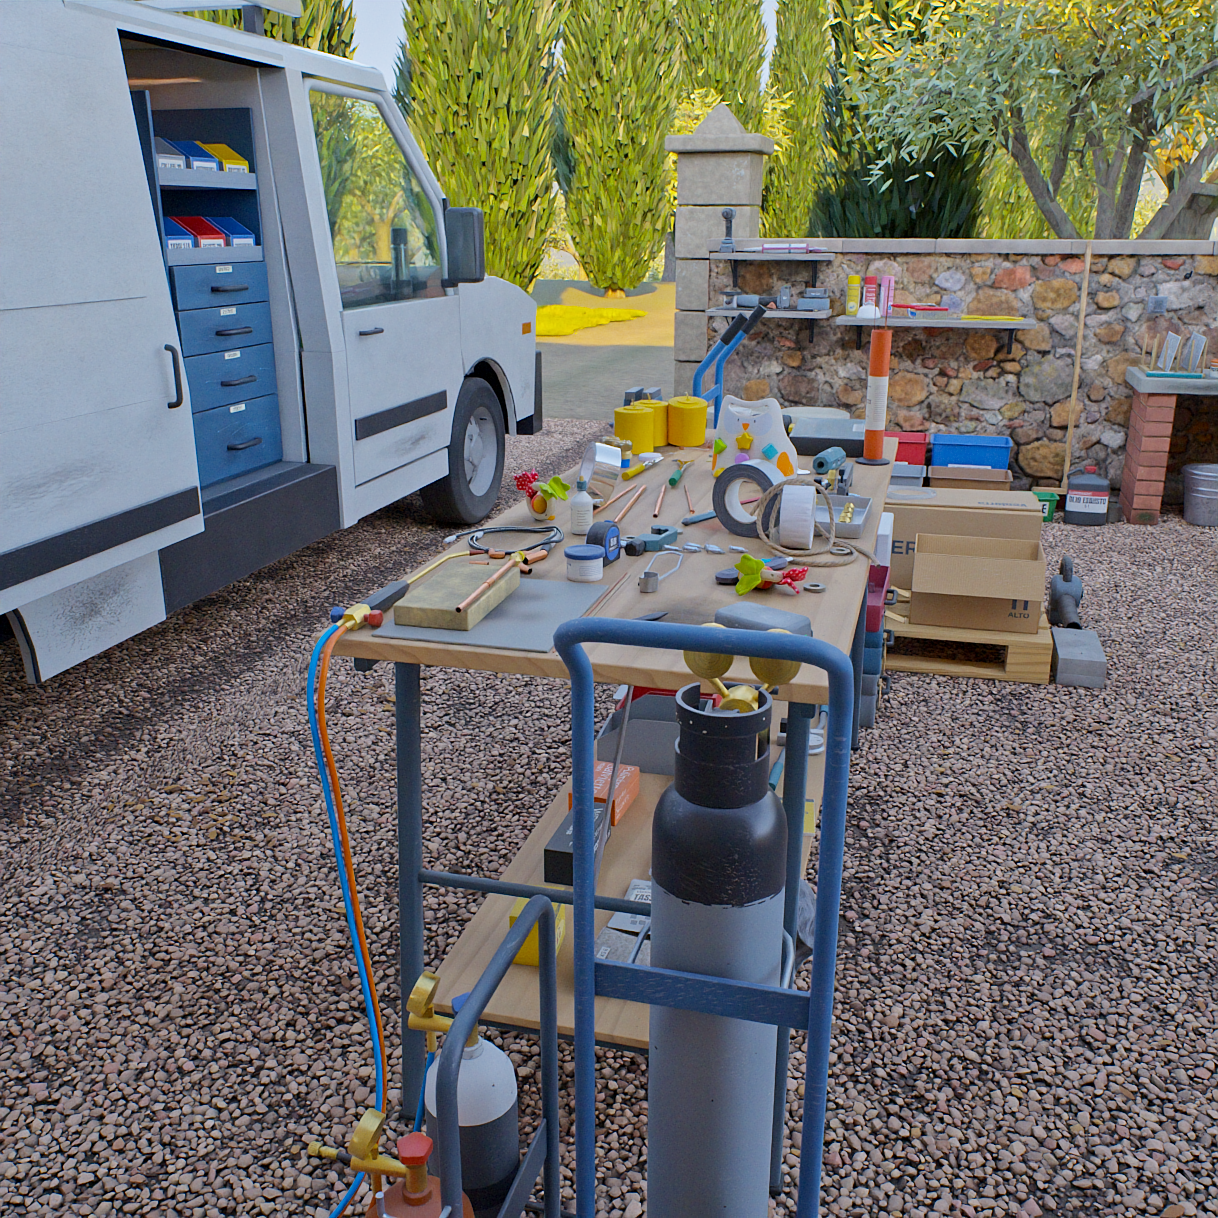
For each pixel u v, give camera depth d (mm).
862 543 2056
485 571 1764
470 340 5316
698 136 6731
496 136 14758
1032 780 3079
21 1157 1840
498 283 5592
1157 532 5544
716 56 23897
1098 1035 2114
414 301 4728
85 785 3055
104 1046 2084
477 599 1633
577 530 2107
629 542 1971
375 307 4402
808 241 6153
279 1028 2133
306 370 4151
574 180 20084
